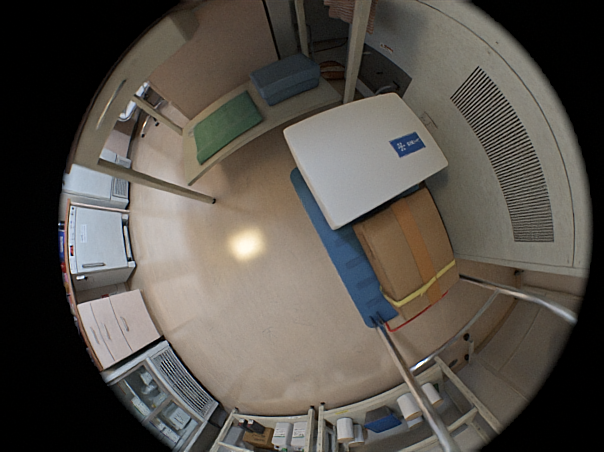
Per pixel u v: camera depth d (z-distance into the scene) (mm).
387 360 685
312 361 690
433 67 236
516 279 685
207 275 711
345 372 685
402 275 383
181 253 717
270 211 720
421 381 529
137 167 753
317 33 655
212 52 264
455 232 576
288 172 726
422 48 204
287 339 696
